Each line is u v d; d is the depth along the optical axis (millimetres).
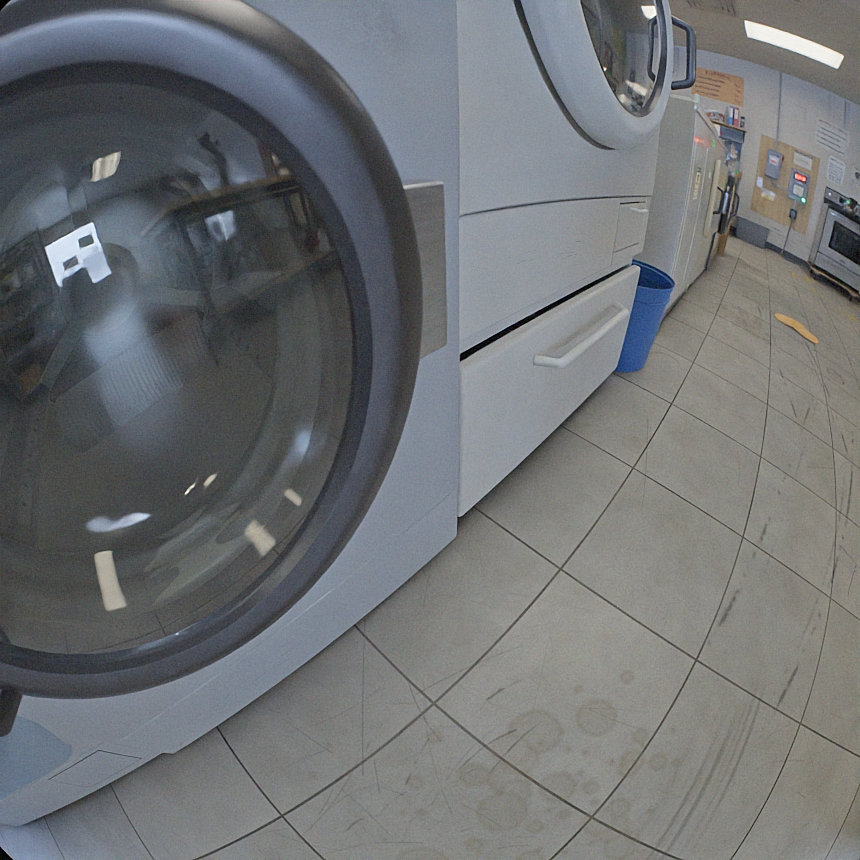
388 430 302
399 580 594
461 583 635
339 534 320
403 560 567
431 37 177
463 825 320
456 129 250
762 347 1270
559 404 775
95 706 203
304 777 370
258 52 92
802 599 492
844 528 584
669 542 660
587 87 283
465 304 408
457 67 224
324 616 475
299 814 318
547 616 579
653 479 783
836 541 566
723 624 509
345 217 188
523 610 591
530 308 558
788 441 842
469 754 412
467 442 554
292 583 305
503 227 386
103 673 168
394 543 518
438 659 533
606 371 946
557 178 404
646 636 526
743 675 423
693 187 910
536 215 417
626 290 785
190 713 336
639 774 345
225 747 384
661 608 560
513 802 345
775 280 2213
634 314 941
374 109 195
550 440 887
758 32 1125
